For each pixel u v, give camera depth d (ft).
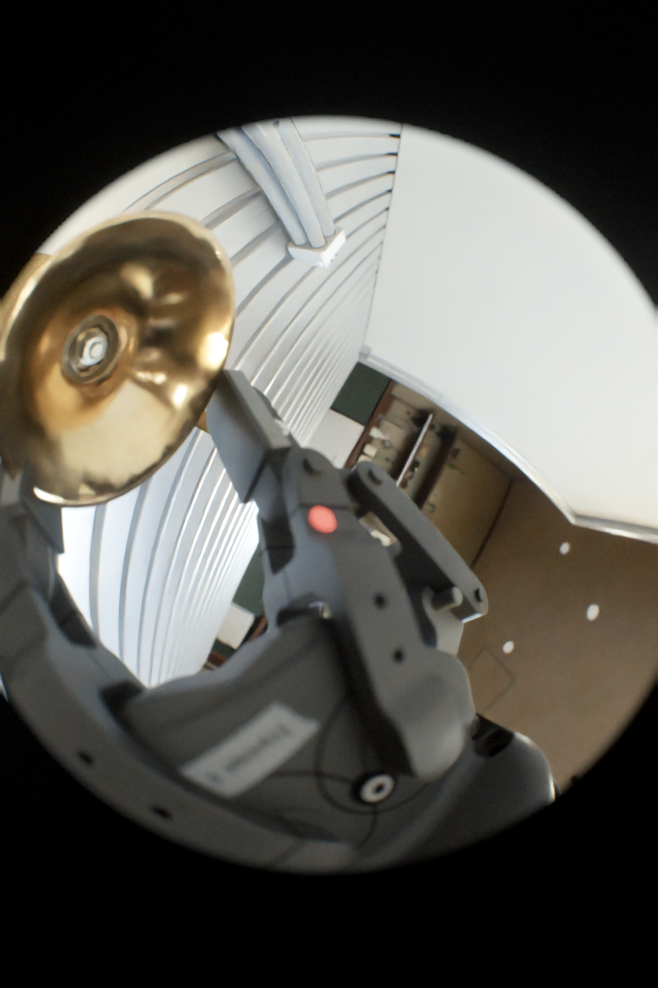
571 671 1.635
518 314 0.677
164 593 0.731
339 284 0.719
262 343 0.578
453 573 0.181
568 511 1.936
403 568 0.199
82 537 0.280
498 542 5.989
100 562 0.348
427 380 1.898
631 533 0.905
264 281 0.410
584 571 2.574
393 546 0.229
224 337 0.171
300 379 1.031
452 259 0.616
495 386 1.366
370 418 4.622
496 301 0.704
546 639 2.706
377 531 5.030
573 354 0.588
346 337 1.283
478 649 4.409
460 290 0.789
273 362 0.707
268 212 0.214
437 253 0.627
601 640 1.374
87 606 0.313
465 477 6.555
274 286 0.437
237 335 0.460
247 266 0.315
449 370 1.565
